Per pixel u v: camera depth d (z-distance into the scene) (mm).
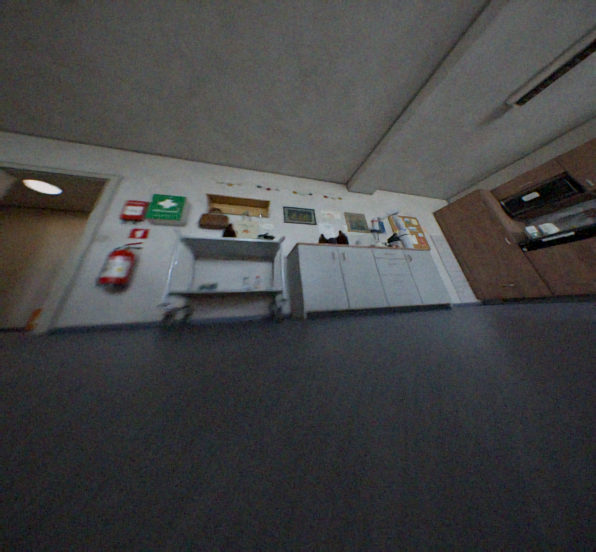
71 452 117
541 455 96
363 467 95
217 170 2328
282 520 73
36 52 1305
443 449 103
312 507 77
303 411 149
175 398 185
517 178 2340
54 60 1350
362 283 1611
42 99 1582
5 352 553
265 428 130
